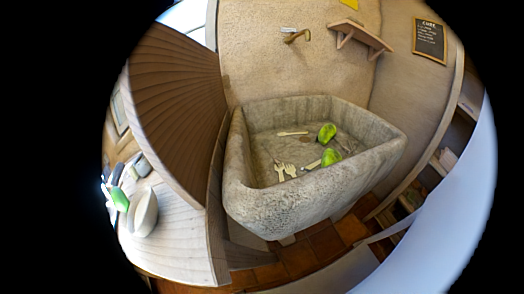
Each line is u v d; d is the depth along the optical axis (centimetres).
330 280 39.8
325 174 18.1
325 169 18.9
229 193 14.8
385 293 5.2
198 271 5.7
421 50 22.7
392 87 59.8
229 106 47.7
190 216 10.9
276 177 37.3
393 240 53.4
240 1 13.7
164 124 6.5
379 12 25.7
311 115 64.5
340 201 24.9
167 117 7.0
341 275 41.4
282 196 15.1
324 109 65.3
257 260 29.6
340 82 63.8
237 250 21.1
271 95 54.4
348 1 21.3
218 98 30.5
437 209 11.7
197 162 13.7
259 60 40.0
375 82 71.7
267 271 56.7
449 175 14.1
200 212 11.8
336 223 87.2
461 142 20.5
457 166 10.9
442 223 7.1
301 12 27.3
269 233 19.8
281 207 14.9
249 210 13.6
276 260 57.9
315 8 26.3
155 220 6.7
